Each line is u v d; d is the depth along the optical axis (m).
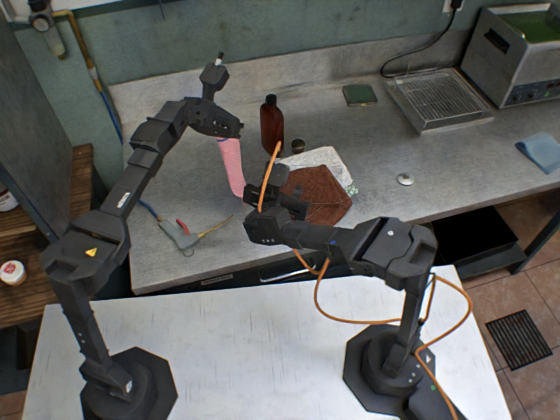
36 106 1.148
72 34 1.130
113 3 1.099
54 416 0.819
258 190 0.889
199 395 0.852
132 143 0.699
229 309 0.973
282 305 0.979
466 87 1.500
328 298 0.990
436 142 1.342
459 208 1.180
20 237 1.188
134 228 1.134
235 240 1.109
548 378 1.677
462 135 1.364
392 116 1.422
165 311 0.970
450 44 1.533
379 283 1.013
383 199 1.193
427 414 0.775
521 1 1.473
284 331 0.940
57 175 1.211
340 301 0.985
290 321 0.954
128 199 0.636
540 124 1.404
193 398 0.848
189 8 1.175
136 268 1.056
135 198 0.651
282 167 0.813
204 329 0.943
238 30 1.275
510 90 1.372
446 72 1.508
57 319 0.954
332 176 1.158
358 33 1.406
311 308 0.974
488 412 0.822
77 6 1.075
